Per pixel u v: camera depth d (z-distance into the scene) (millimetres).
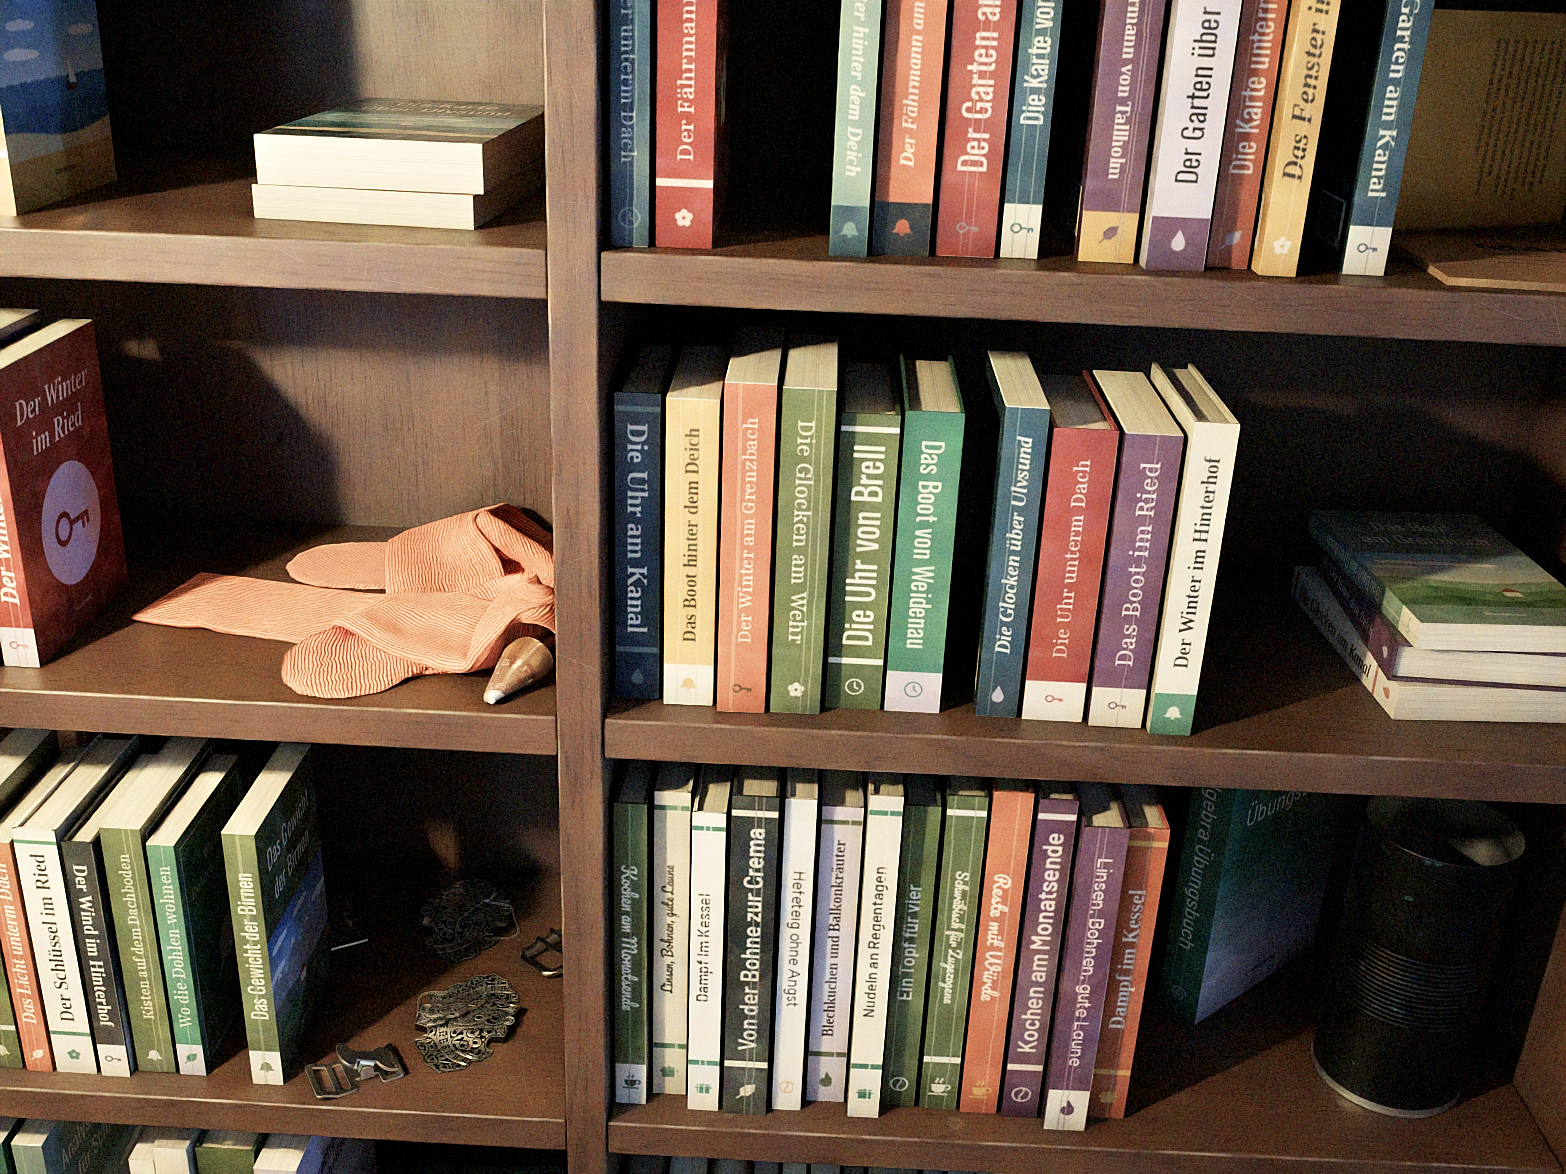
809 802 922
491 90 1017
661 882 959
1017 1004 980
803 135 1022
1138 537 848
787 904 951
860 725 886
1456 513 1111
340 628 945
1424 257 827
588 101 745
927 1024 994
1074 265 789
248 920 965
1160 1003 1129
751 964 962
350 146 806
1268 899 1119
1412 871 965
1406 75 756
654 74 774
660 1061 1014
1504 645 898
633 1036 993
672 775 957
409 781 1228
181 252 782
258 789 987
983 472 924
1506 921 993
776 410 823
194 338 1091
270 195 819
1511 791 880
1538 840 1047
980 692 895
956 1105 1025
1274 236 775
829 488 841
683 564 865
